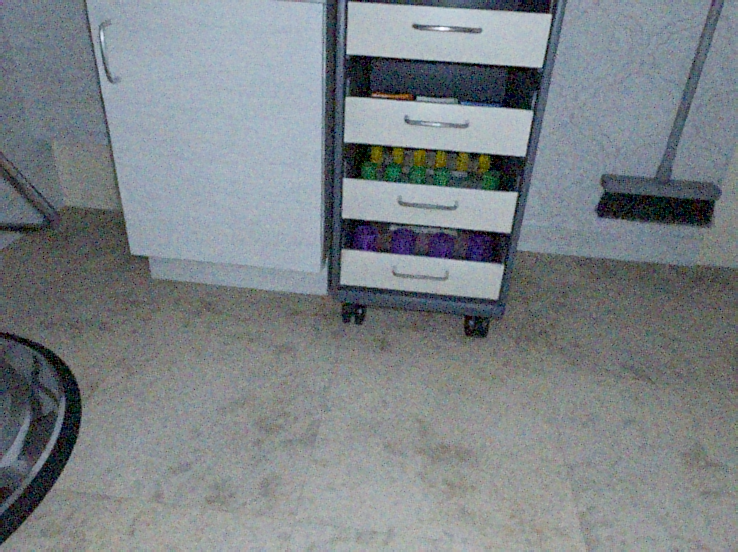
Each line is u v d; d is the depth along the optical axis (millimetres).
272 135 1075
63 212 1648
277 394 1031
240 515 812
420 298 1120
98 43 1027
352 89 994
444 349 1170
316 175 1104
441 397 1045
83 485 843
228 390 1034
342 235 1079
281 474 878
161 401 1002
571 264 1517
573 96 1375
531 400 1049
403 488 866
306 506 830
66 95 1450
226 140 1090
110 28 1012
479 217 1023
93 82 1425
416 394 1049
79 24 1360
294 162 1096
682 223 1414
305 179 1110
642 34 1293
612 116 1387
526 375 1110
